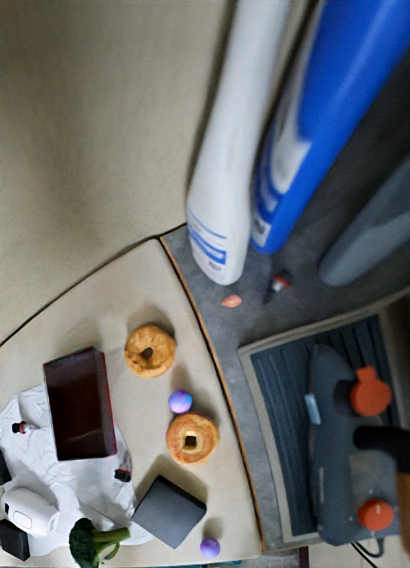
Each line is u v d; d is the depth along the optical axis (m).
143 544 0.425
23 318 0.426
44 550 0.559
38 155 0.156
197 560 0.384
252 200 0.188
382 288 0.193
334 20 0.128
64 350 0.400
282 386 0.270
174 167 0.190
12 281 0.314
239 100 0.110
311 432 0.258
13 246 0.245
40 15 0.126
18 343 0.443
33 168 0.162
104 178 0.185
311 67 0.134
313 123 0.135
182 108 0.161
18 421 0.492
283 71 0.173
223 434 0.319
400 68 0.179
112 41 0.135
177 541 0.364
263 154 0.166
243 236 0.173
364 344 0.206
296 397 0.265
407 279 0.186
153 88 0.150
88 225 0.248
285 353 0.257
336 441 0.211
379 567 0.356
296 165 0.145
